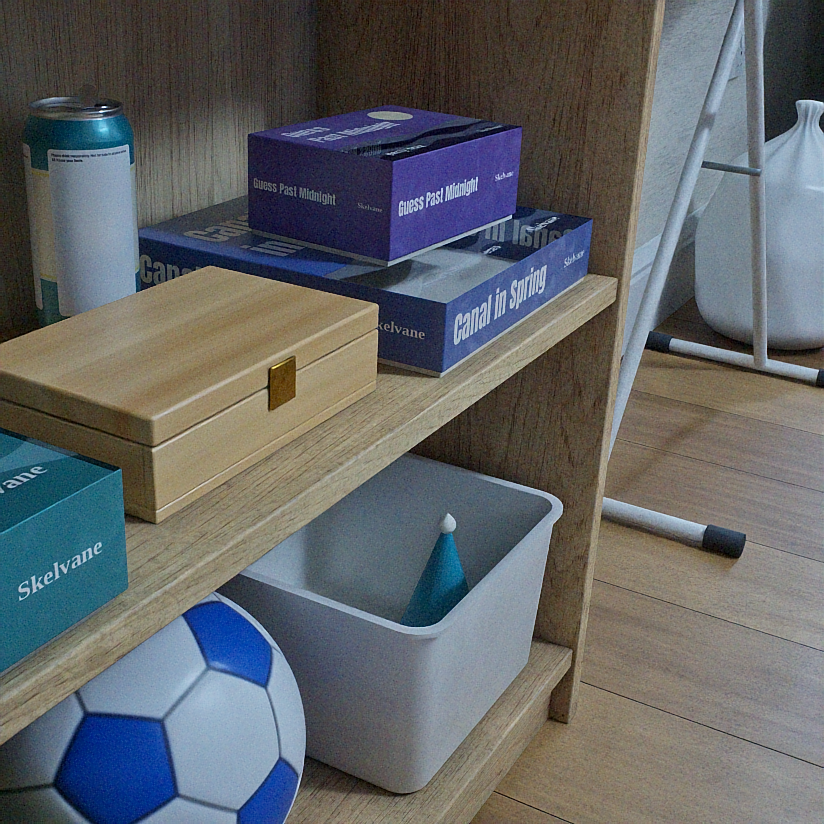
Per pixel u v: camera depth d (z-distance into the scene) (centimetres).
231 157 95.4
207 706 71.1
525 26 92.4
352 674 88.2
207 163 92.9
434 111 98.7
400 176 76.3
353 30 99.8
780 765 109.4
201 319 66.1
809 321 201.1
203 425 57.6
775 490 160.4
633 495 157.1
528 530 104.5
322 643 88.5
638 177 92.6
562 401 101.9
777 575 140.2
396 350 75.1
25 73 75.0
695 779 107.2
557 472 104.6
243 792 71.7
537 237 95.3
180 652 72.2
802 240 195.8
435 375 74.6
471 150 83.0
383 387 72.7
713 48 214.3
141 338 63.0
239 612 79.1
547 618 110.4
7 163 75.5
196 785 69.7
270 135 80.7
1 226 76.3
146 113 85.5
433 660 85.6
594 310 92.3
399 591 113.5
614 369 99.1
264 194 81.9
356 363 69.3
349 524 114.1
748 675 121.9
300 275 76.7
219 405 58.3
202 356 61.1
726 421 180.6
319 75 102.9
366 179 76.8
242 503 58.6
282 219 81.7
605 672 121.3
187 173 91.1
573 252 90.2
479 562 108.1
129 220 73.5
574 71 91.7
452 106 97.7
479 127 90.4
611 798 104.5
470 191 84.3
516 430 105.2
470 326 76.2
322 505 61.8
